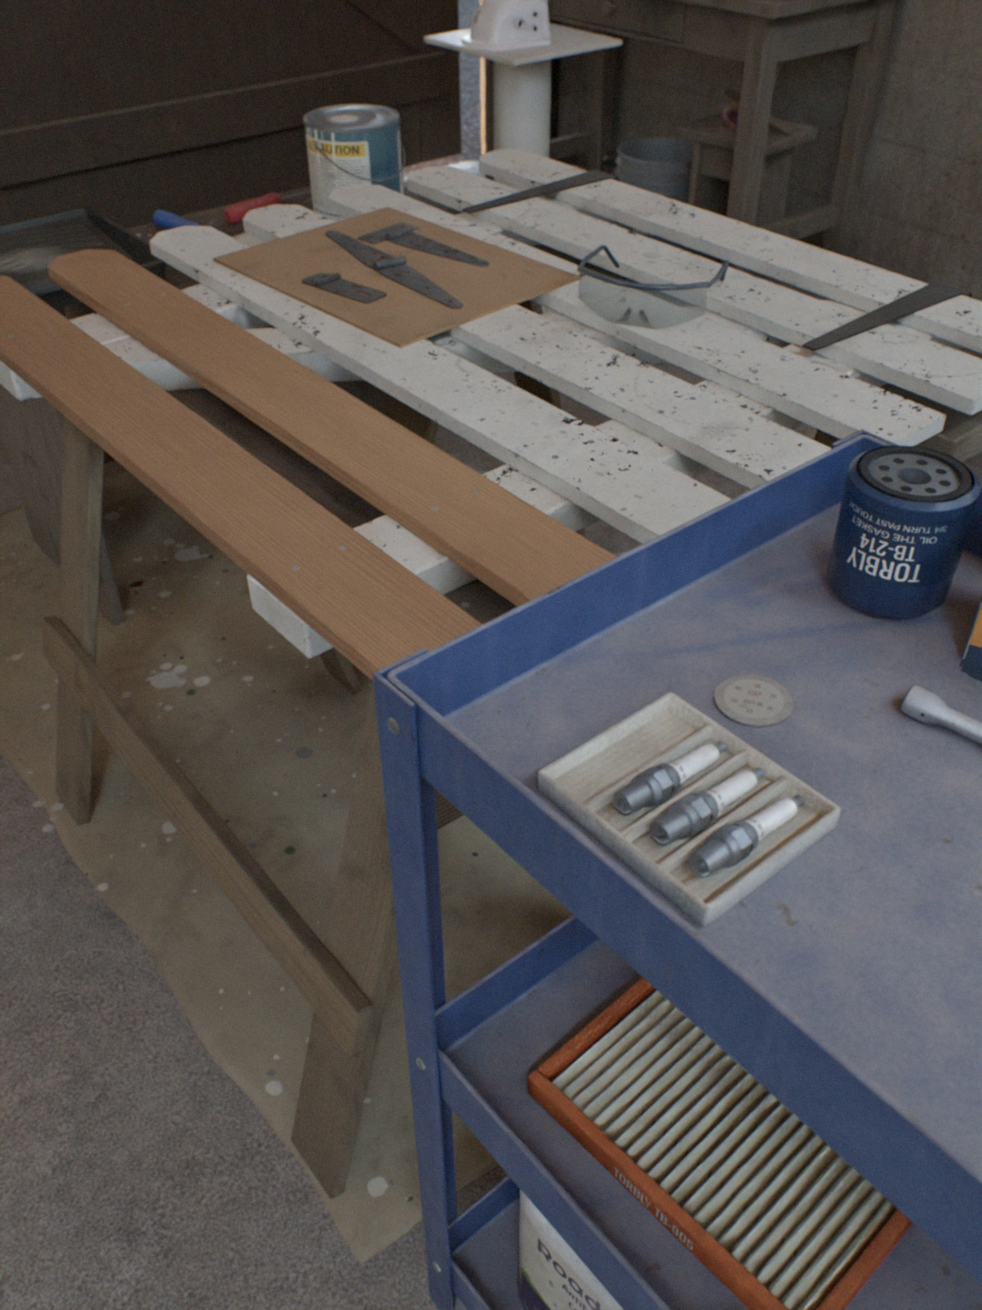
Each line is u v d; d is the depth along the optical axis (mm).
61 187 3463
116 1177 1302
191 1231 1255
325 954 1165
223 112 3631
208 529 955
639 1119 781
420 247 1444
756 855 566
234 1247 1241
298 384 1157
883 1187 438
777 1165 764
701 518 721
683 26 3025
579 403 2790
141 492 2471
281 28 3659
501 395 1135
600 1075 821
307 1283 1212
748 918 540
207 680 1981
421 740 600
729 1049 485
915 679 675
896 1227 720
